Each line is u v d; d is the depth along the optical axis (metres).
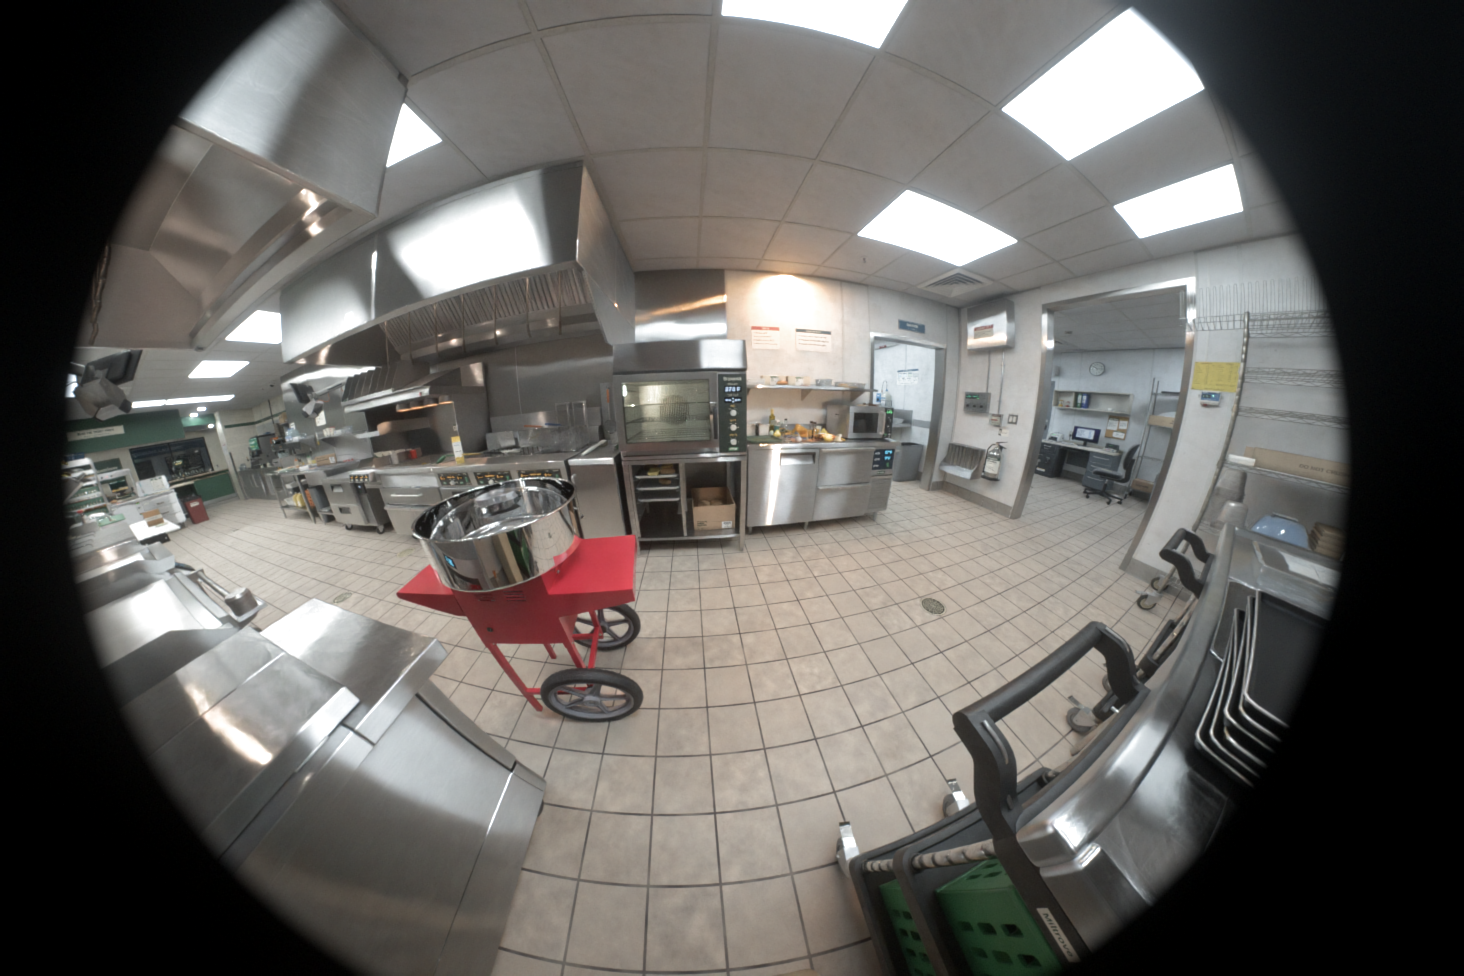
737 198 1.216
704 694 0.914
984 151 0.497
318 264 0.692
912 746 0.554
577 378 2.449
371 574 1.334
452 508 0.700
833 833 0.353
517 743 0.603
